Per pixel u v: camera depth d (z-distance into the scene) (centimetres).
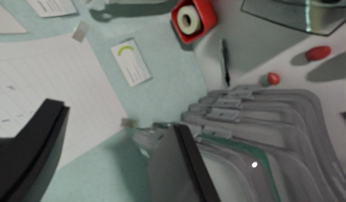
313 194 20.8
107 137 35.2
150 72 40.8
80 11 32.4
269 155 24.6
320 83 30.2
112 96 35.7
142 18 39.6
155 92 41.5
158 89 42.0
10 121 27.1
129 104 37.9
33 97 28.4
